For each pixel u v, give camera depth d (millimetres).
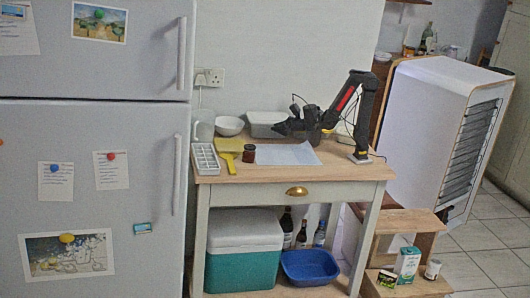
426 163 3021
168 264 1851
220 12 2182
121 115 1544
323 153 2295
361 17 2350
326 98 2504
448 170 3056
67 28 1391
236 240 2302
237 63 2308
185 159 1668
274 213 2525
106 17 1401
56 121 1504
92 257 1756
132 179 1655
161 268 1852
